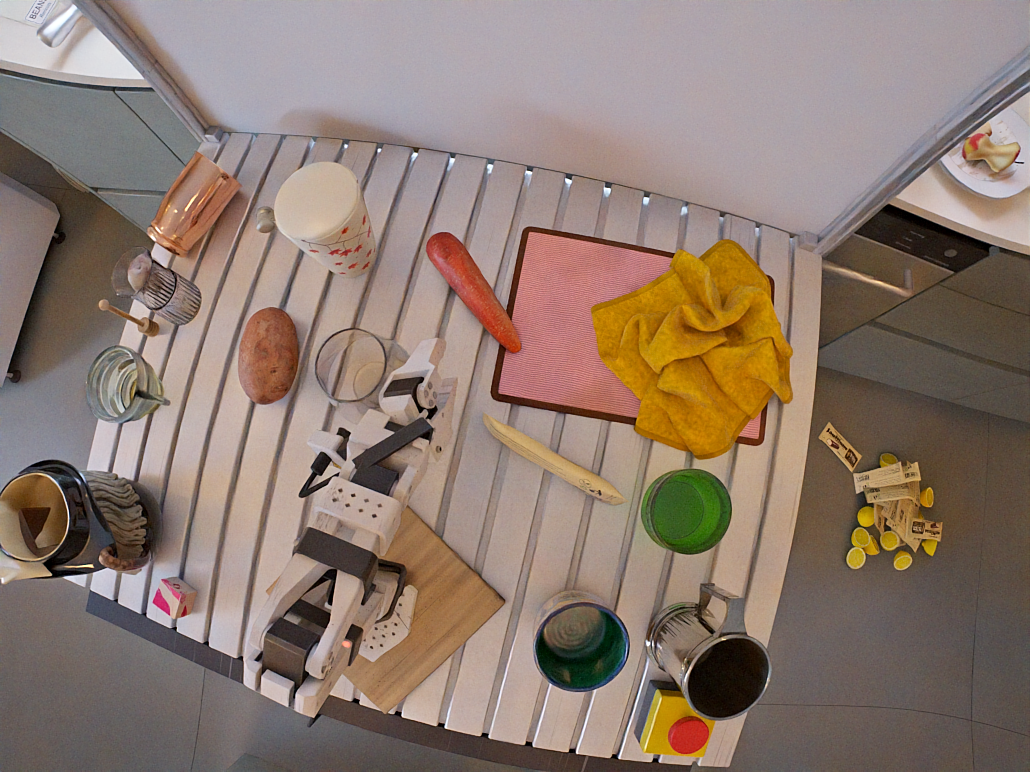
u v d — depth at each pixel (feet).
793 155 1.578
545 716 1.695
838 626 4.438
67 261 5.200
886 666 4.333
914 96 1.135
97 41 2.195
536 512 1.874
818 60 1.150
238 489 1.844
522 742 1.674
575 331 1.944
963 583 4.477
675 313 1.801
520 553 1.809
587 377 1.912
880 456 4.694
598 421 1.895
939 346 3.448
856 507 4.664
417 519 1.793
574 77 1.524
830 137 1.423
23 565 1.338
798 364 1.934
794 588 4.527
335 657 1.006
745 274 1.972
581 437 1.884
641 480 1.894
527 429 1.890
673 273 1.901
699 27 1.187
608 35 1.311
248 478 1.853
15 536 1.382
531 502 1.842
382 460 1.298
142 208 3.973
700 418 1.840
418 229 2.034
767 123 1.474
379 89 1.751
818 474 4.733
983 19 0.923
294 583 1.042
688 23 1.185
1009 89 0.986
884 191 1.477
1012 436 4.781
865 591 4.498
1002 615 4.404
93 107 2.482
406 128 1.981
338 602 1.037
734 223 2.045
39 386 4.897
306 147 2.120
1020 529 4.578
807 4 0.999
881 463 4.647
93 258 5.199
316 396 1.911
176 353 1.944
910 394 4.879
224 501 1.835
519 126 1.843
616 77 1.479
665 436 1.870
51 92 2.400
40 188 5.416
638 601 1.775
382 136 2.063
